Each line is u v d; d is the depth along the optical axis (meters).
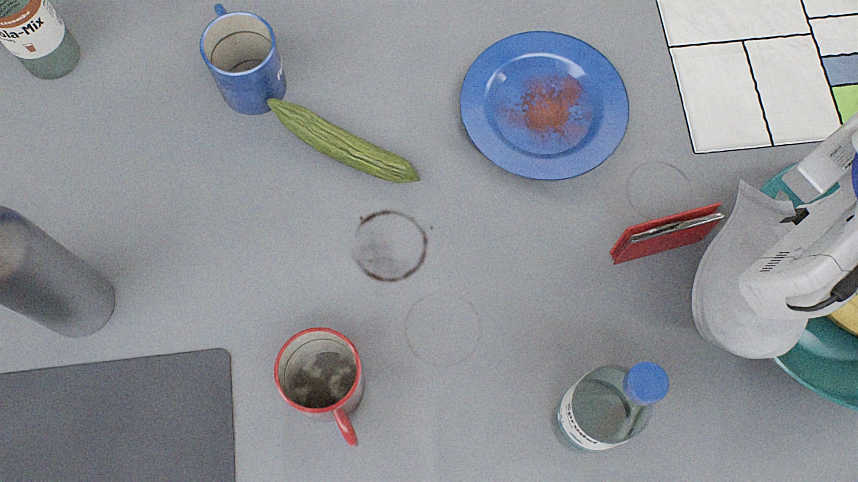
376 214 0.897
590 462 0.812
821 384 0.810
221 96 0.944
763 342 0.767
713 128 0.942
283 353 0.749
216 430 0.812
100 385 0.825
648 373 0.585
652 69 0.969
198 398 0.822
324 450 0.811
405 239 0.889
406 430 0.819
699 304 0.795
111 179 0.906
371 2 0.993
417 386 0.835
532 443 0.818
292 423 0.819
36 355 0.837
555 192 0.912
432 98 0.949
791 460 0.817
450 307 0.864
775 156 0.933
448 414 0.826
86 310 0.796
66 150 0.917
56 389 0.822
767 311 0.570
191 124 0.931
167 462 0.800
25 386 0.823
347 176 0.913
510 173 0.919
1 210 0.667
